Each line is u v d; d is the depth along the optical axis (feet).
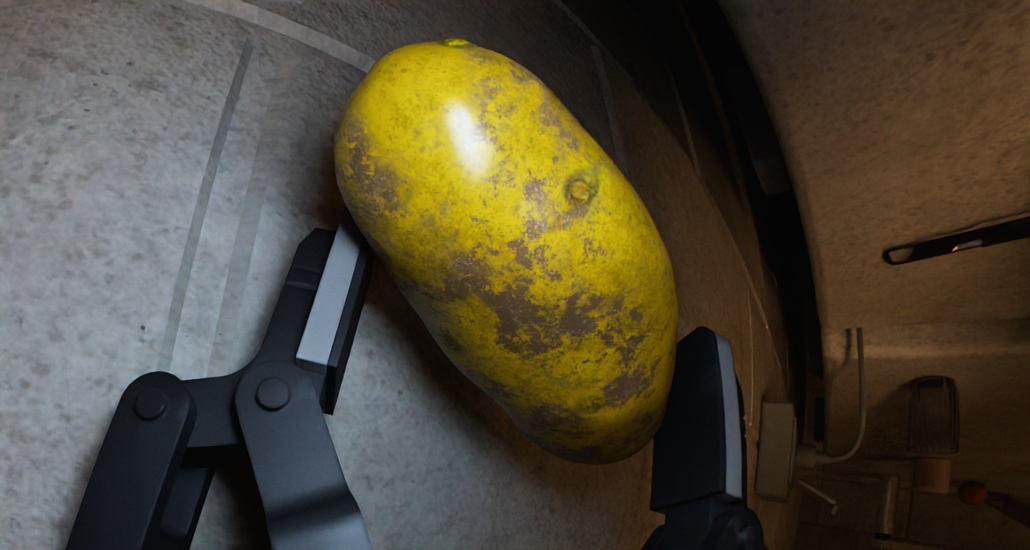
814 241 0.538
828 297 0.655
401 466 0.389
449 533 0.418
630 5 0.683
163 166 0.295
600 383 0.190
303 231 0.337
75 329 0.287
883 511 1.506
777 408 1.033
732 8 0.238
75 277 0.283
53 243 0.275
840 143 0.285
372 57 0.347
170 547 0.241
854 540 2.412
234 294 0.328
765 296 1.247
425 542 0.408
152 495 0.207
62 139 0.266
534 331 0.180
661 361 0.174
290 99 0.322
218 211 0.324
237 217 0.330
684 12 1.130
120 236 0.291
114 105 0.275
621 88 0.568
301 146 0.330
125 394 0.223
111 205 0.286
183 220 0.306
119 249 0.292
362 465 0.374
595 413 0.205
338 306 0.224
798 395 2.247
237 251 0.330
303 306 0.242
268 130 0.326
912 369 0.585
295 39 0.330
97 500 0.210
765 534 1.456
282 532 0.180
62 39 0.249
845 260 0.497
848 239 0.441
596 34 0.548
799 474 2.694
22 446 0.281
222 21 0.303
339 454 0.365
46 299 0.278
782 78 0.274
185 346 0.326
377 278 0.365
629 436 0.223
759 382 1.095
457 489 0.417
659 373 0.179
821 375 3.034
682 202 0.674
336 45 0.336
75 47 0.255
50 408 0.286
